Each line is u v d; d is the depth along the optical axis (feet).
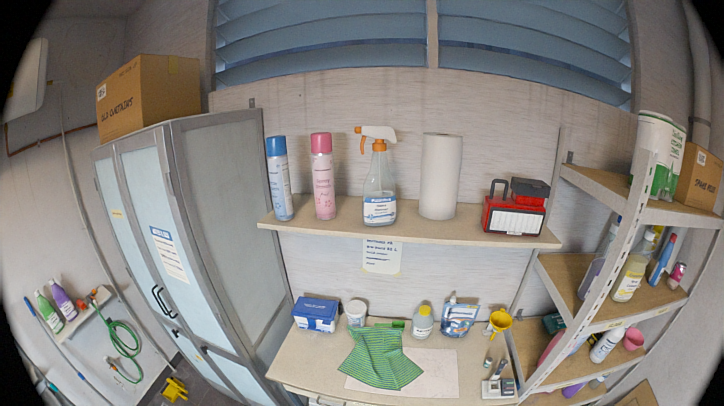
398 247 2.941
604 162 2.010
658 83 1.304
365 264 3.126
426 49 2.097
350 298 3.434
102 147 1.505
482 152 2.335
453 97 2.175
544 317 2.811
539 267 2.394
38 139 1.033
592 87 1.859
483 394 2.041
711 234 0.947
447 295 3.124
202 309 2.082
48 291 1.229
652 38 1.059
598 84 1.757
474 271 2.904
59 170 1.621
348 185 2.744
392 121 2.385
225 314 2.048
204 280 1.798
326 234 2.028
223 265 2.088
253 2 2.155
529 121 2.094
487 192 2.488
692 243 1.378
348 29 2.225
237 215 2.314
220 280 2.030
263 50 2.520
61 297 1.402
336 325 3.212
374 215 2.012
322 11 2.206
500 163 2.338
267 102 2.503
